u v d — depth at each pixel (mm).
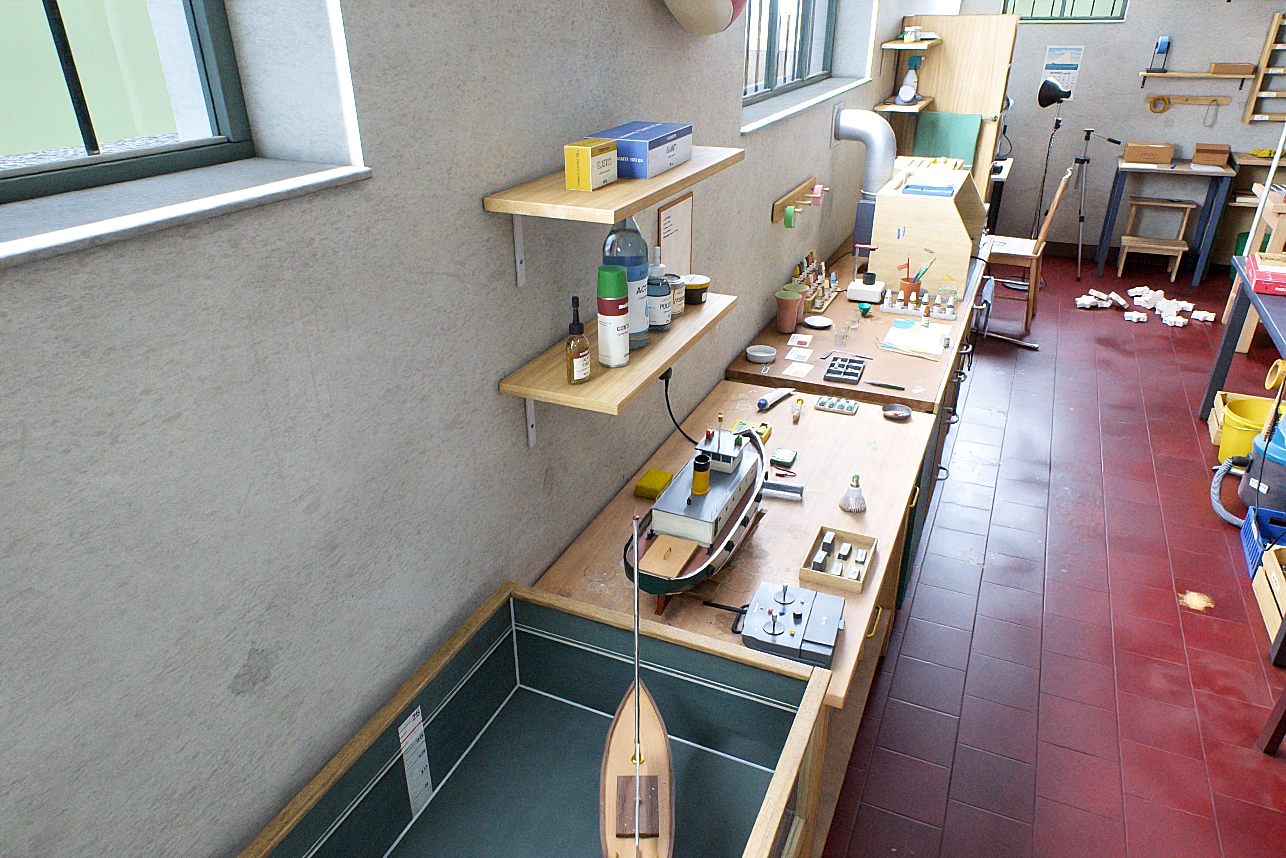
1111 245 6633
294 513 1067
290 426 1035
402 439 1237
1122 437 4029
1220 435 3937
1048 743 2386
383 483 1215
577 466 1788
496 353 1424
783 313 2865
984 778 2279
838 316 3051
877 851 2085
